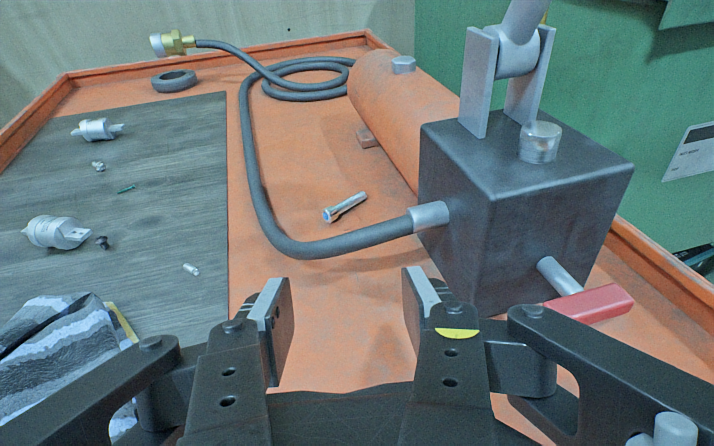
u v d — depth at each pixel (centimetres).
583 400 7.7
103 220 38.8
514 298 26.0
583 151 22.8
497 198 20.1
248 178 41.4
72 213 40.2
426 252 32.3
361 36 82.3
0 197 43.7
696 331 24.9
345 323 27.3
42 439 6.5
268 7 77.9
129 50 76.1
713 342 24.2
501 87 55.7
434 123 27.1
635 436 6.5
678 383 6.6
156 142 52.2
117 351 24.5
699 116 40.3
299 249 28.4
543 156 21.7
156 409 9.1
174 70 71.9
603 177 21.2
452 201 24.7
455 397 6.0
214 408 6.1
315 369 24.7
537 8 19.8
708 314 24.4
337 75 69.2
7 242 37.1
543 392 9.3
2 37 69.8
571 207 21.9
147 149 50.7
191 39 64.1
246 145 47.0
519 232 22.0
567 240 23.7
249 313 11.1
